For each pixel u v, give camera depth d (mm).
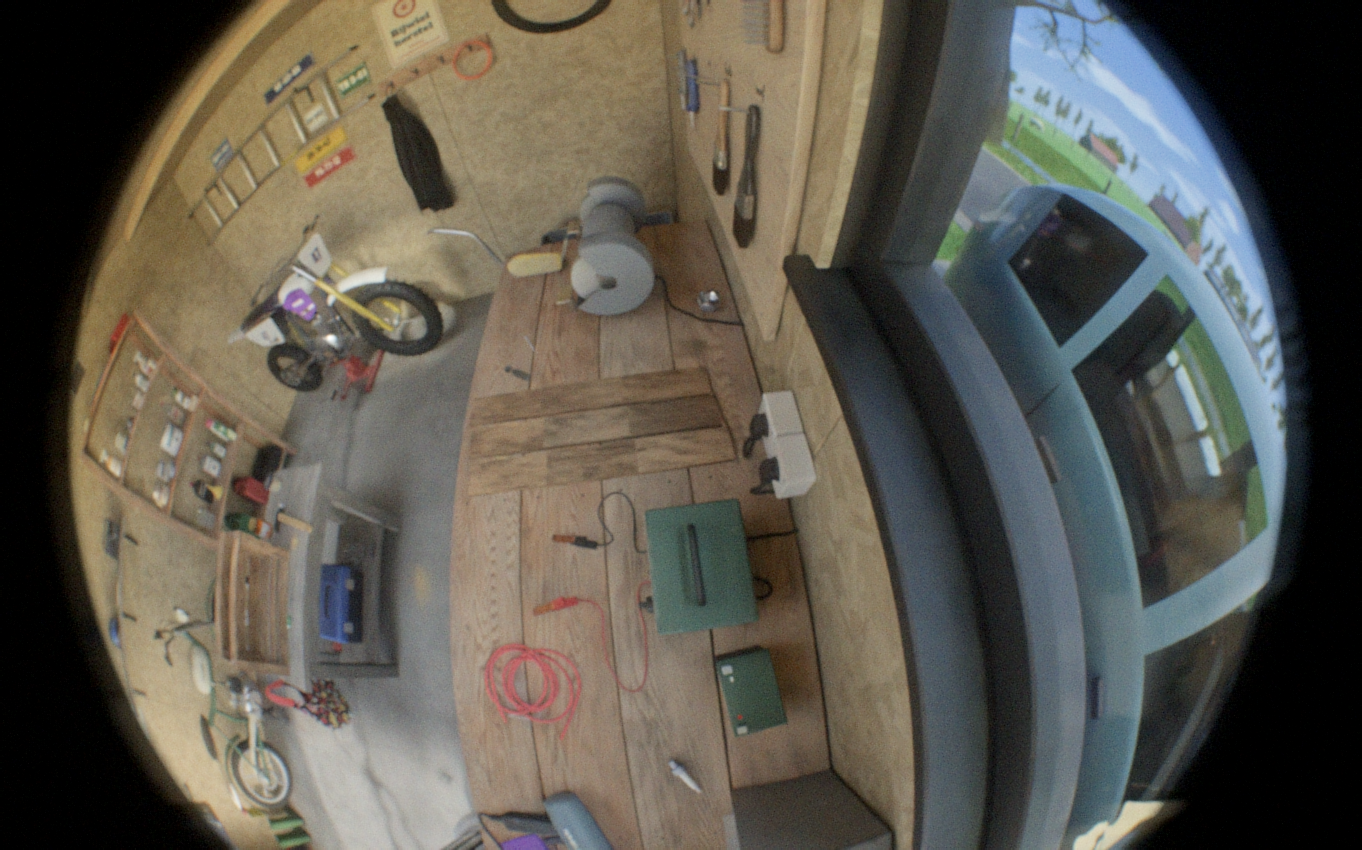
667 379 726
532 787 403
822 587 481
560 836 322
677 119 1216
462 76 958
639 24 949
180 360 696
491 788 394
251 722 624
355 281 1377
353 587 1174
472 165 1451
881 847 179
